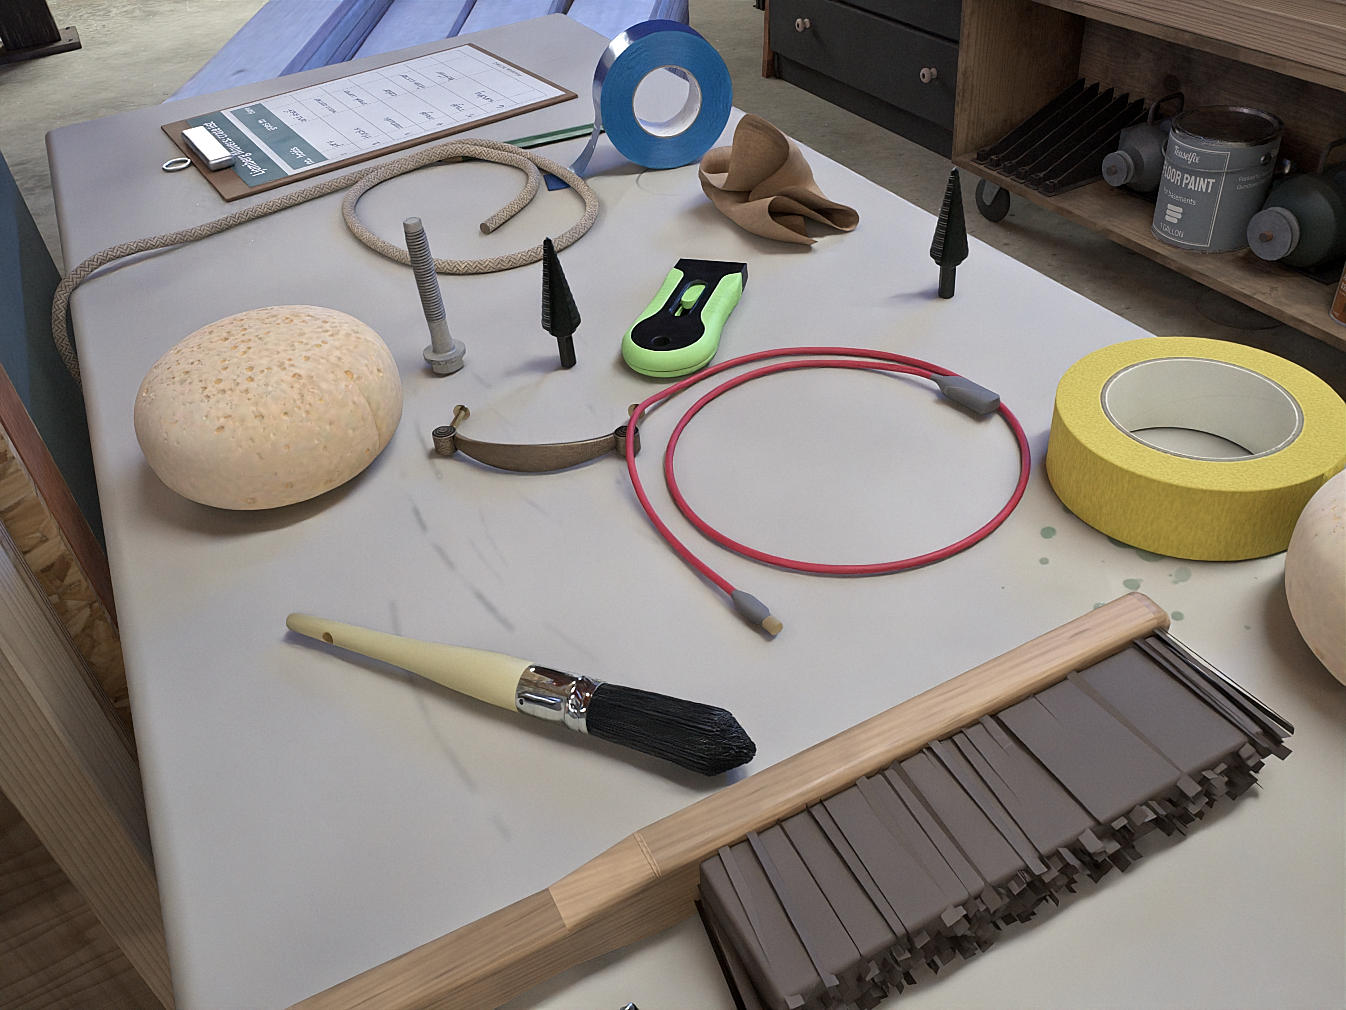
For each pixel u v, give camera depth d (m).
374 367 0.550
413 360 0.660
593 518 0.528
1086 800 0.347
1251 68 1.975
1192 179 1.834
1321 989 0.326
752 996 0.321
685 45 0.800
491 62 1.094
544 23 1.201
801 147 0.863
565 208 0.813
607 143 0.907
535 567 0.504
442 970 0.318
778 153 0.735
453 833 0.396
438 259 0.744
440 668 0.439
